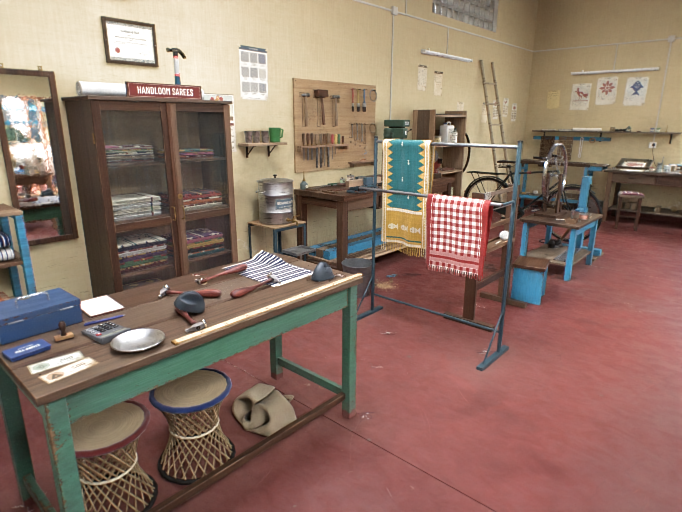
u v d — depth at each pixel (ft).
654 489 6.510
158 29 10.966
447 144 10.049
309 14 14.217
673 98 22.915
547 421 7.978
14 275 9.570
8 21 8.874
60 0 9.429
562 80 26.011
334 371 9.544
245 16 12.606
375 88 17.006
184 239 10.974
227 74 12.519
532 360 10.015
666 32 22.597
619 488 6.525
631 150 24.497
